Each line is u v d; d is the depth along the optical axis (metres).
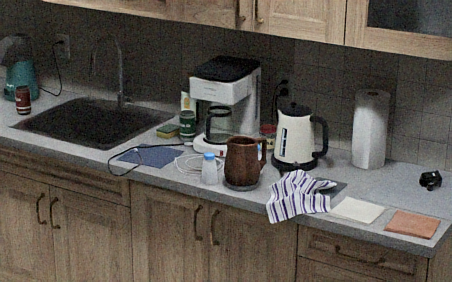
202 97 3.229
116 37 3.674
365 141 3.144
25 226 3.640
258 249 3.015
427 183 2.980
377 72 3.189
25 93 3.684
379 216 2.805
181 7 3.179
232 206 3.015
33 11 4.010
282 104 3.451
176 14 3.201
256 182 2.990
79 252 3.512
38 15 4.001
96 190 3.346
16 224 3.668
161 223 3.220
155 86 3.766
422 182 3.007
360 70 3.223
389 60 3.149
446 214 2.815
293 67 3.371
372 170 3.170
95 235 3.430
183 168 3.174
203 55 3.579
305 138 3.128
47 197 3.508
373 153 3.158
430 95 3.108
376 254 2.771
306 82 3.361
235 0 3.048
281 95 3.411
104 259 3.447
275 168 3.181
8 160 3.574
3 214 3.692
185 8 3.171
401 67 3.133
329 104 3.338
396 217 2.781
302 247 2.911
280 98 3.442
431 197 2.940
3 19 4.131
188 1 3.163
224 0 3.077
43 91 4.042
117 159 3.247
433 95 3.102
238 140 3.010
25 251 3.692
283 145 3.144
